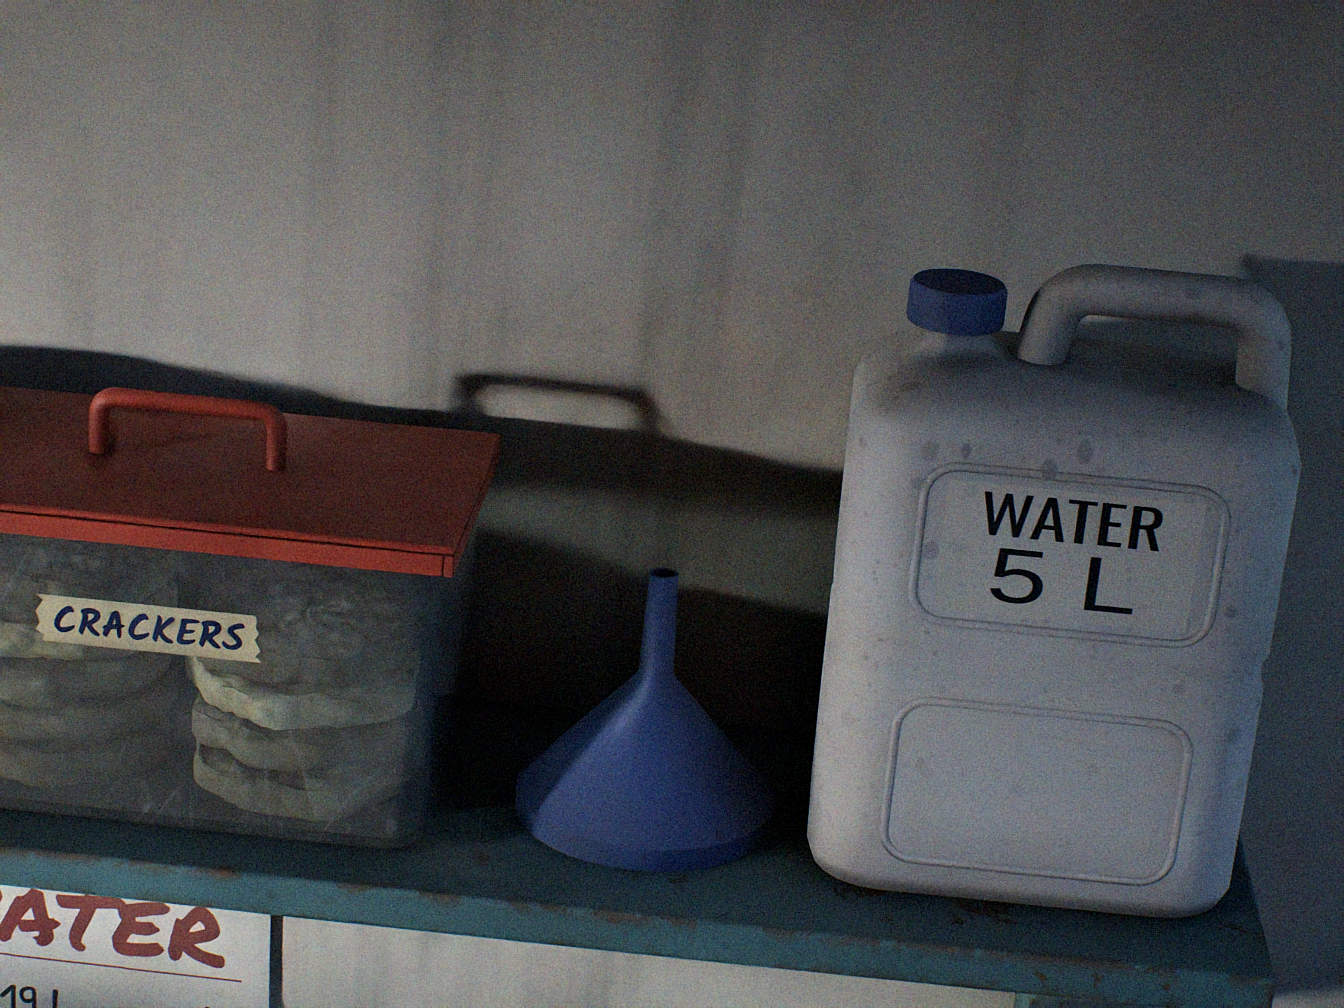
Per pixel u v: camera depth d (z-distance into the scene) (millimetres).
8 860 1214
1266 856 1395
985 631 1182
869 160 1283
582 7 1268
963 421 1154
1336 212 1275
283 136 1300
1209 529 1158
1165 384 1185
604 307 1318
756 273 1306
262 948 1452
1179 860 1214
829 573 1358
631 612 1373
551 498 1354
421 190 1304
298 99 1293
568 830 1245
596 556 1363
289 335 1335
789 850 1267
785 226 1297
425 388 1339
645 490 1349
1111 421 1154
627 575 1366
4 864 1215
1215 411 1161
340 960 1456
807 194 1291
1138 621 1174
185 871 1210
